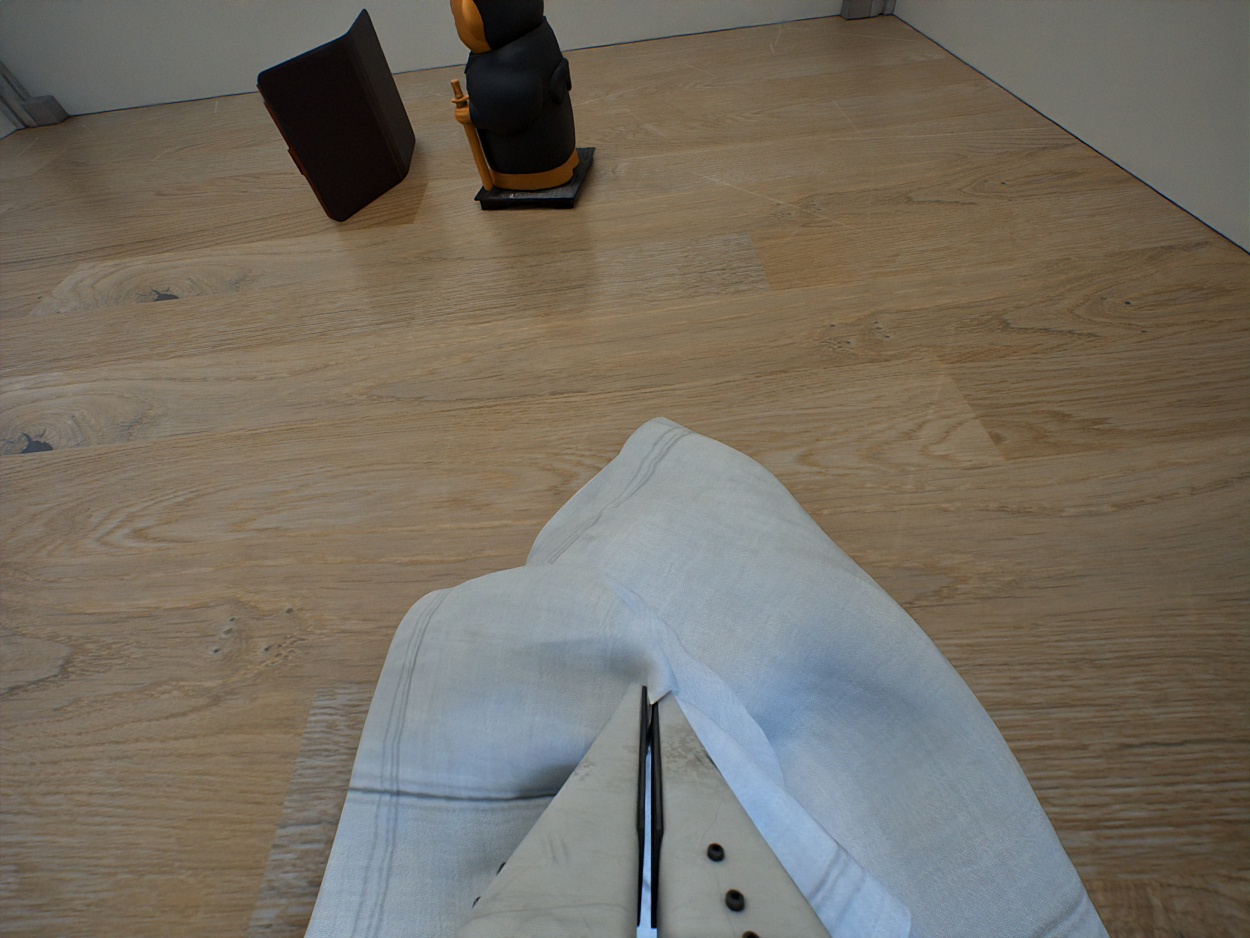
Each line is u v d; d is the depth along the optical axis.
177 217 0.493
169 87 0.710
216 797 0.188
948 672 0.165
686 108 0.543
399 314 0.362
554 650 0.155
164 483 0.284
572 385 0.302
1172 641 0.190
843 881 0.138
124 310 0.399
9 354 0.376
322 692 0.207
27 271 0.453
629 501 0.215
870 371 0.287
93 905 0.171
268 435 0.300
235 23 0.662
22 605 0.245
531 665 0.158
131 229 0.486
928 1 0.598
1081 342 0.286
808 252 0.363
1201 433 0.244
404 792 0.173
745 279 0.350
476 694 0.165
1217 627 0.192
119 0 0.639
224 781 0.191
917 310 0.315
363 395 0.314
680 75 0.605
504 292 0.367
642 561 0.186
